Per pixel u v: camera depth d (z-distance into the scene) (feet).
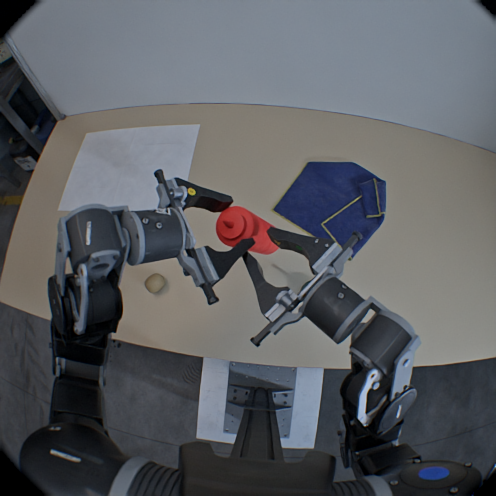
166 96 2.743
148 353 4.257
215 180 2.528
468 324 2.064
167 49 2.132
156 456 3.672
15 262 2.321
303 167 2.543
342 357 2.045
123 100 2.771
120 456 0.574
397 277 2.226
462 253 2.273
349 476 3.502
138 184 2.540
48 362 4.135
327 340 2.090
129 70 2.349
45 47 1.819
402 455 0.769
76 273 0.803
